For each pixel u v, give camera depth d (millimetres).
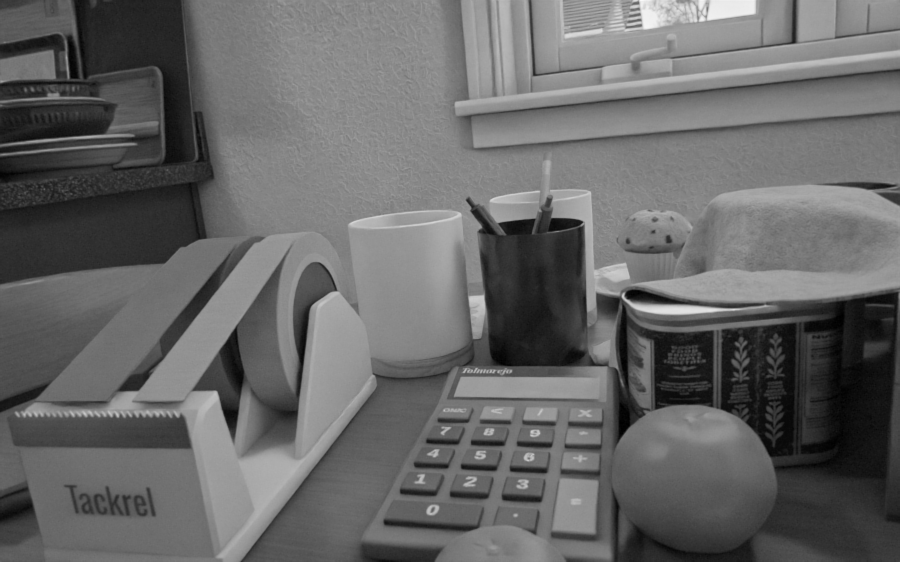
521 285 462
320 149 1277
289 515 319
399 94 1195
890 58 897
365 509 318
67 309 922
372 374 501
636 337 323
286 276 359
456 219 483
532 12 1191
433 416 373
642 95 1019
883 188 602
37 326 892
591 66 1179
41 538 320
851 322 391
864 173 978
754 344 303
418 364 482
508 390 387
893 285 276
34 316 890
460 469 317
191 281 349
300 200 1320
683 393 309
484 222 484
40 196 1007
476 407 377
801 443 314
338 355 403
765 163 1020
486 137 1146
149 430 261
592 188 1119
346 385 414
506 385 392
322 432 375
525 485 293
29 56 1437
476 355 521
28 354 879
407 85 1186
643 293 351
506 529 231
